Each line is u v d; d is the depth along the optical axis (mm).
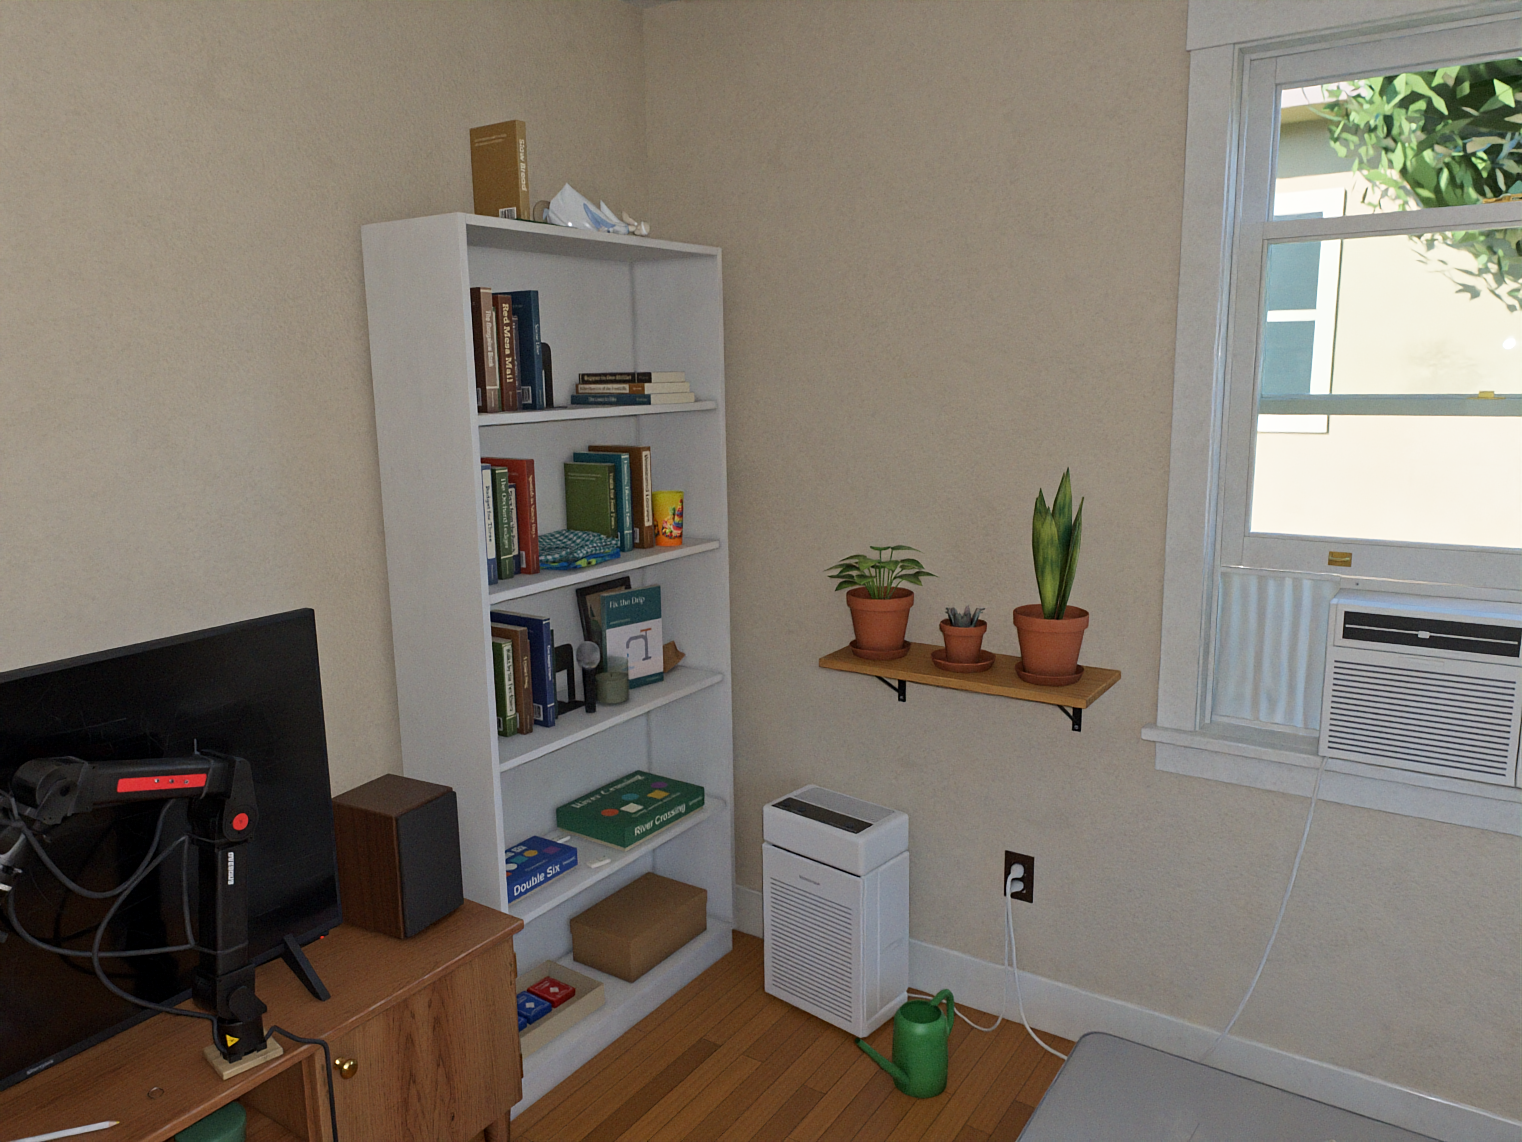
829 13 2437
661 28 2691
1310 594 2152
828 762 2757
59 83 1651
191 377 1855
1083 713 2363
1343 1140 1943
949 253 2369
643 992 2568
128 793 1432
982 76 2269
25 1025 1493
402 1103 1845
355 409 2127
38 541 1681
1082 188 2192
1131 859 2355
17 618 1666
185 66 1804
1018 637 2419
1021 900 2512
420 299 2011
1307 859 2155
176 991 1667
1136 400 2199
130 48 1731
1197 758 2228
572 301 2549
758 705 2853
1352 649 1981
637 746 2891
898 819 2503
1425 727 1935
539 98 2455
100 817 1552
